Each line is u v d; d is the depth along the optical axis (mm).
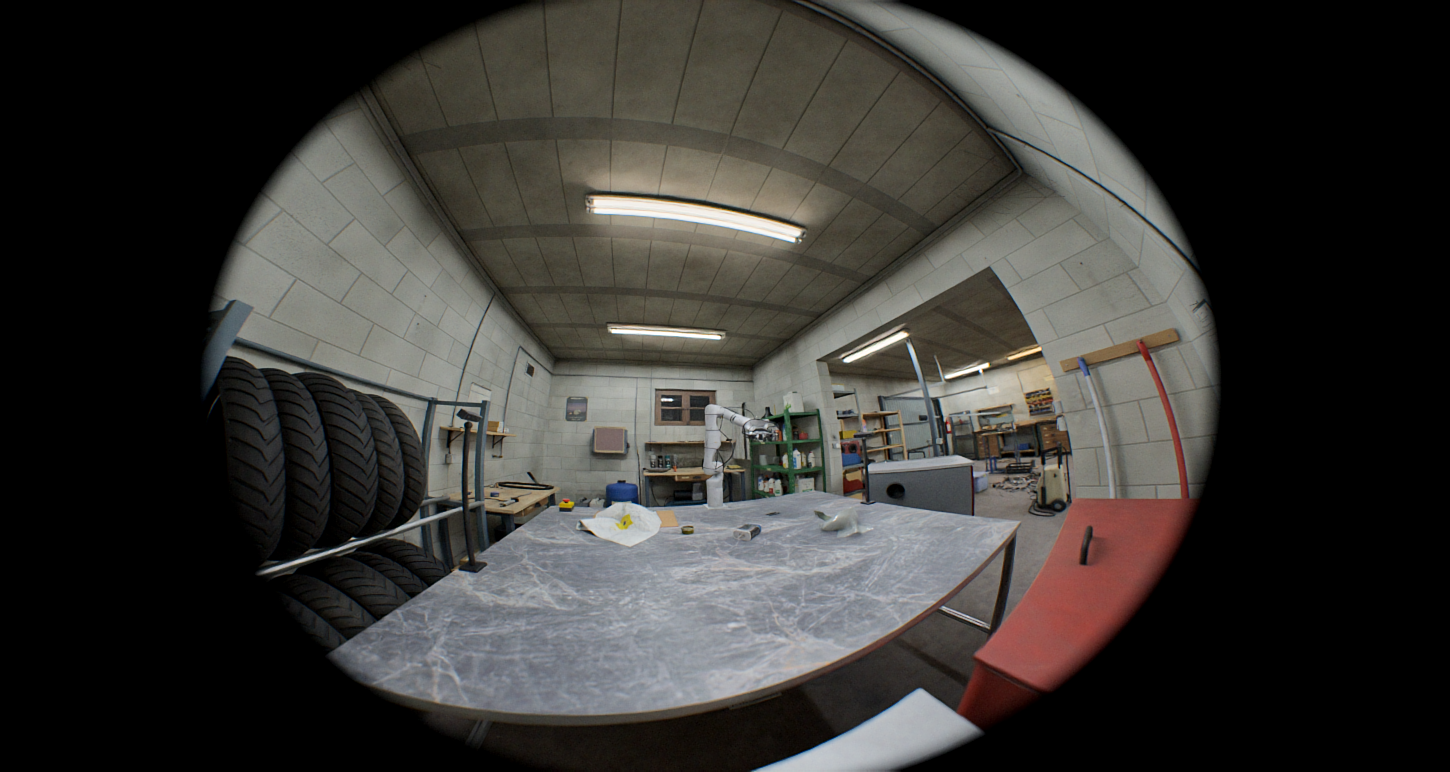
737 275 1739
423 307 856
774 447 3165
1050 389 2732
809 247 1393
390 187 372
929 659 331
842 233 1227
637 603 383
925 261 1175
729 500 3186
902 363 3924
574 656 190
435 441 1013
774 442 2413
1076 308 438
